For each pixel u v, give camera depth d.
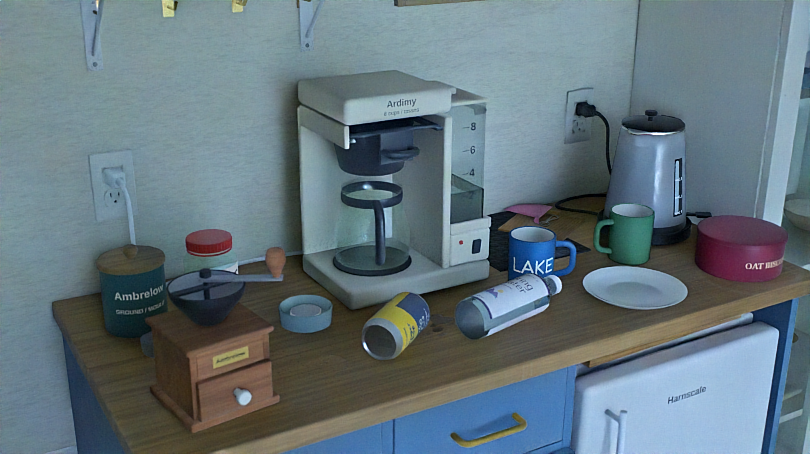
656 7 1.969
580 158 2.065
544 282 1.511
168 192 1.626
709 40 1.862
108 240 1.599
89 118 1.523
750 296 1.605
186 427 1.218
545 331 1.480
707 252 1.684
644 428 1.615
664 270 1.707
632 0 2.004
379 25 1.728
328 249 1.684
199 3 1.554
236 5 1.578
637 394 1.579
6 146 1.473
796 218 2.163
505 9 1.853
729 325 1.749
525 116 1.956
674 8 1.926
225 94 1.623
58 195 1.536
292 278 1.668
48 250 1.554
